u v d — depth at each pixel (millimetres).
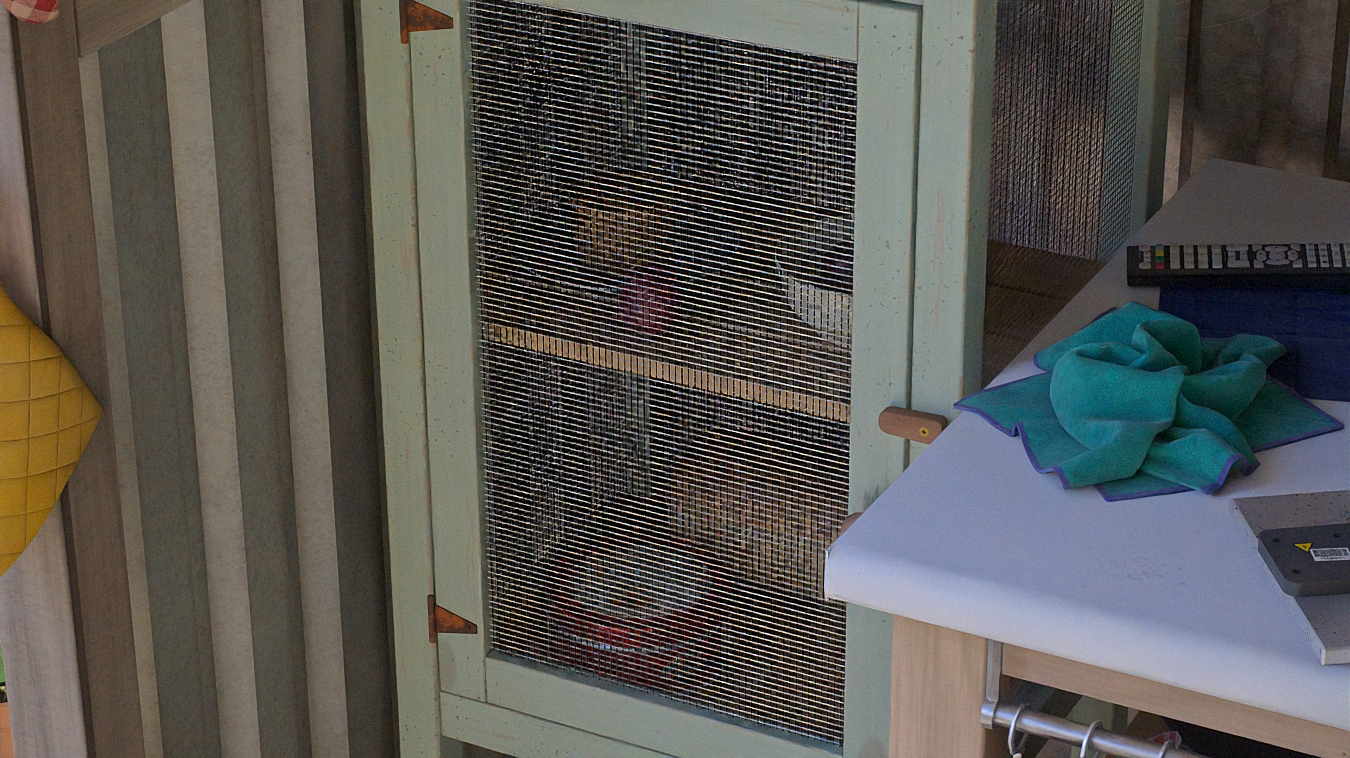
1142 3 2541
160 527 2440
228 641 2588
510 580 2818
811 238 2570
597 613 2659
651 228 2399
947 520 2126
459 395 2538
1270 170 2647
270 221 2533
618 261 2426
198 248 2432
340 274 2595
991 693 2100
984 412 2252
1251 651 1978
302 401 2614
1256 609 2020
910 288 2300
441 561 2619
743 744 2547
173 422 2426
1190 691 2046
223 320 2462
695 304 2408
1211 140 2718
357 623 2738
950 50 2204
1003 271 2630
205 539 2544
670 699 2580
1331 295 2428
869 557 2087
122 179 2303
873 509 2140
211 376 2481
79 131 2167
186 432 2490
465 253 2477
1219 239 2525
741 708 2656
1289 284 2426
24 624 2303
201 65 2368
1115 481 2167
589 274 2444
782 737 2529
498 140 2781
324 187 2546
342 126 2551
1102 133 2516
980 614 2050
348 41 2580
